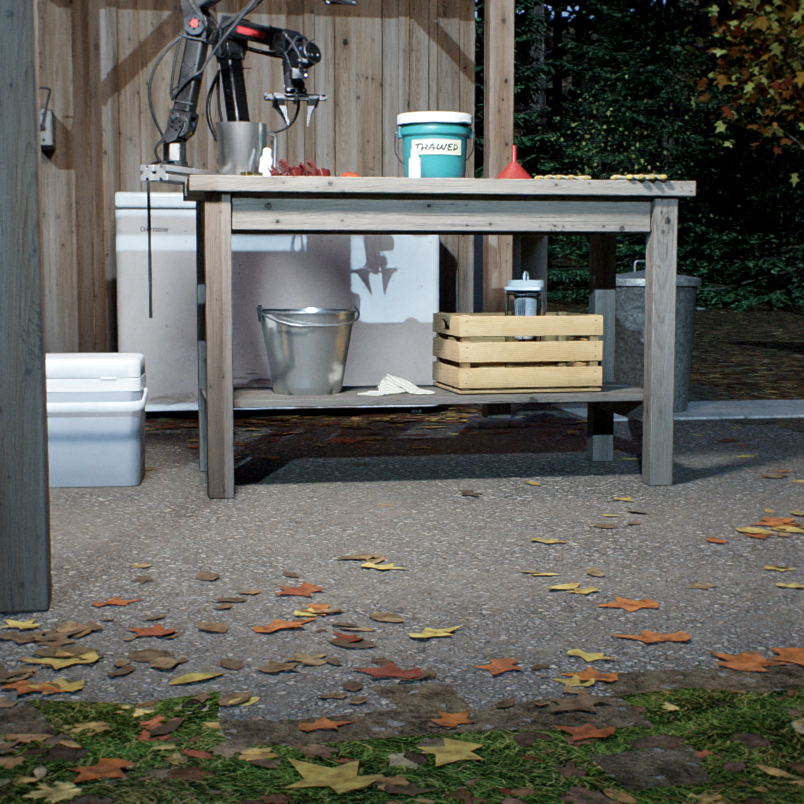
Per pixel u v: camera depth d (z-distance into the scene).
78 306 5.917
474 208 3.641
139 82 5.904
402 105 6.069
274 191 3.498
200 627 2.288
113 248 5.904
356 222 3.588
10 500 2.380
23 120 2.324
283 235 5.346
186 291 5.300
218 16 5.907
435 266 5.467
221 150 3.851
